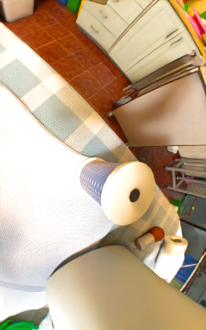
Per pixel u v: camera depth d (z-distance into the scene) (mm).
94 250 85
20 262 58
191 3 331
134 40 671
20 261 58
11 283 50
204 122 461
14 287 51
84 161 78
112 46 836
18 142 59
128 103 796
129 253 92
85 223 86
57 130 72
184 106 500
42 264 67
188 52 518
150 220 134
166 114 623
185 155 1680
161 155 1576
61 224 76
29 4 380
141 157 1026
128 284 52
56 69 780
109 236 101
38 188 68
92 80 963
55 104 69
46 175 70
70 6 628
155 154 1496
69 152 77
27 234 63
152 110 684
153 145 888
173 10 313
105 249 88
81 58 875
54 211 73
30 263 62
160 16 392
